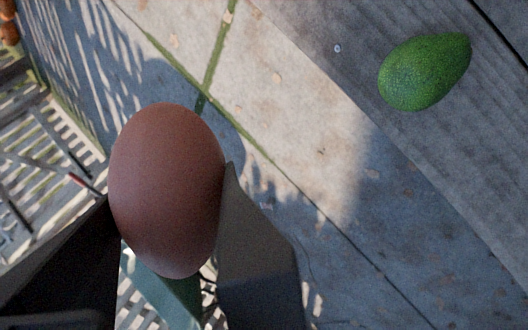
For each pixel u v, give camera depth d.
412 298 1.551
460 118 0.291
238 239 0.084
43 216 2.303
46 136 3.547
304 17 0.332
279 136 1.510
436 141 0.317
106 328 0.070
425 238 1.327
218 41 1.426
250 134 1.615
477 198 0.319
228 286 0.070
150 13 1.577
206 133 0.133
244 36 1.335
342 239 1.625
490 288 1.249
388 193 1.324
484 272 1.231
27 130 2.574
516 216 0.300
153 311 2.388
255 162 1.703
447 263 1.322
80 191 2.527
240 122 1.611
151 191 0.116
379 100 0.331
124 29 1.757
